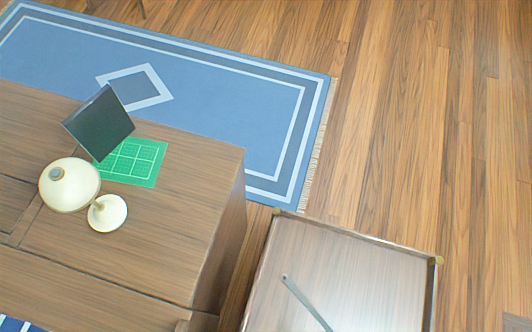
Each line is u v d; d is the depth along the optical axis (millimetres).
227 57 2200
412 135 1991
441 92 2136
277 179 1839
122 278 775
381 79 2166
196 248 810
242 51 2234
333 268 858
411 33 2353
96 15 2343
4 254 790
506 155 1951
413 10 2455
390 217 1770
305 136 1960
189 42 2248
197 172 895
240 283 1608
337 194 1817
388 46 2293
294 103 2058
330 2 2464
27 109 965
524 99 2132
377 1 2485
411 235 1731
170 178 886
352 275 852
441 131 2009
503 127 2035
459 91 2150
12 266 779
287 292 830
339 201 1801
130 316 741
